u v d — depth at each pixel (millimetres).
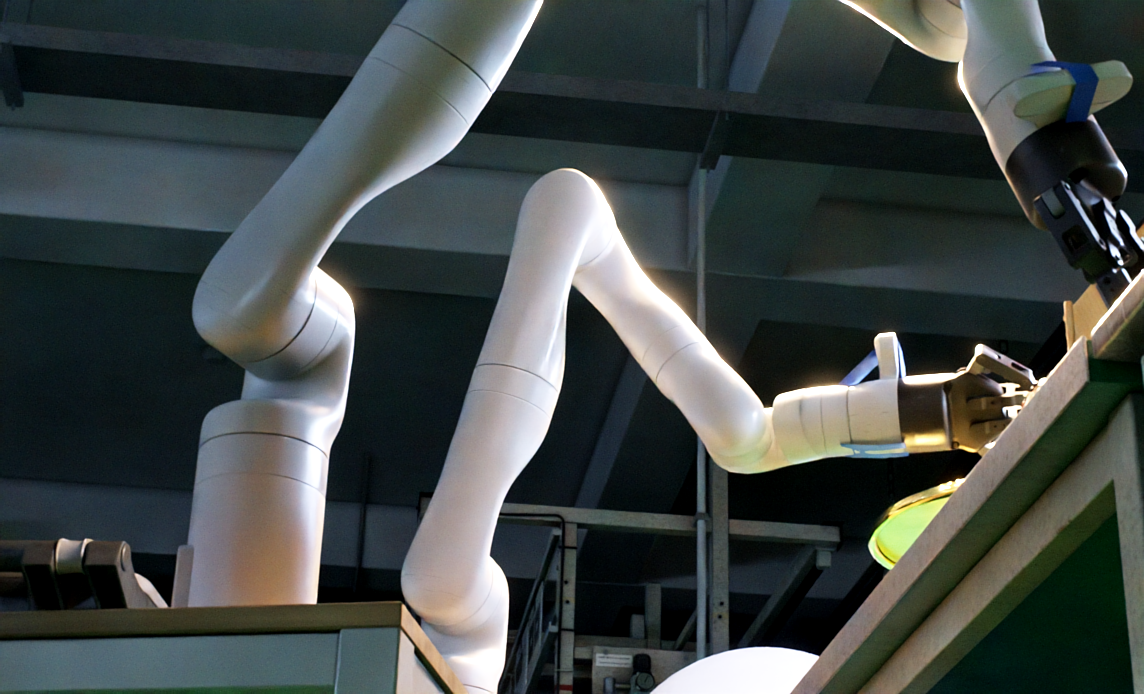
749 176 5702
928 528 1584
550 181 2140
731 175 5699
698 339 2053
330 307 1459
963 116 4903
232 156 6180
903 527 1898
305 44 5680
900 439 1951
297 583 1359
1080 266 1354
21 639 1205
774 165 5644
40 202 6024
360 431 8192
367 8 5515
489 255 6160
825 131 4887
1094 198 1420
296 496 1380
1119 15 5459
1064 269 6406
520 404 2044
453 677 1295
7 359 7643
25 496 8734
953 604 1629
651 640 5768
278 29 5616
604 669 4669
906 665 1750
